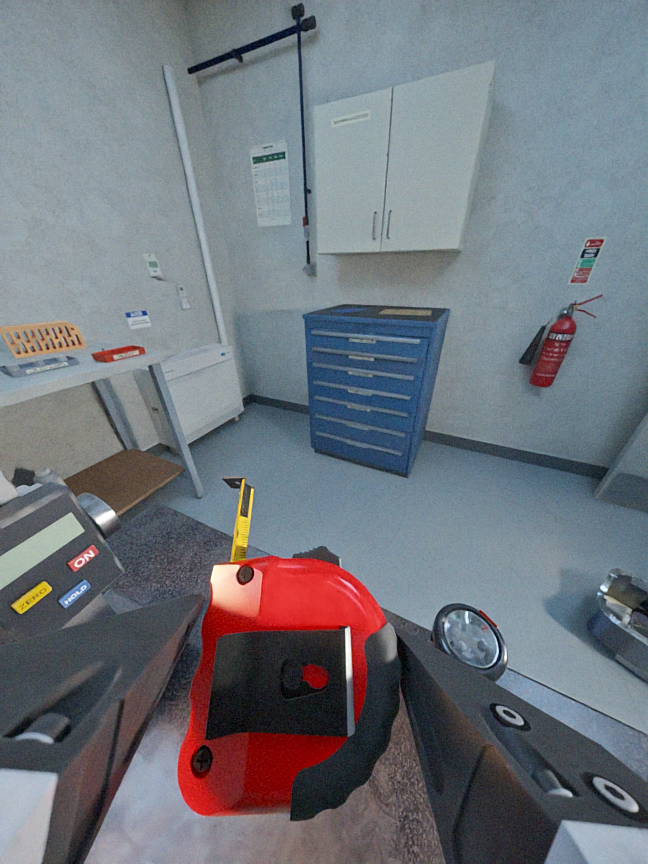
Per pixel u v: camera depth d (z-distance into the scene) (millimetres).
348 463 2009
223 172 1964
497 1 1163
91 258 1492
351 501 1680
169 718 229
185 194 1856
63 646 57
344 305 1919
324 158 1431
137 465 1681
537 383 1622
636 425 1623
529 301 1567
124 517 1585
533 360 1690
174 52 1627
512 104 1269
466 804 58
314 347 1639
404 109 1222
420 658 84
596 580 1248
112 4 1358
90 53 1326
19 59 1151
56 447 1538
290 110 1633
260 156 1811
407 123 1238
